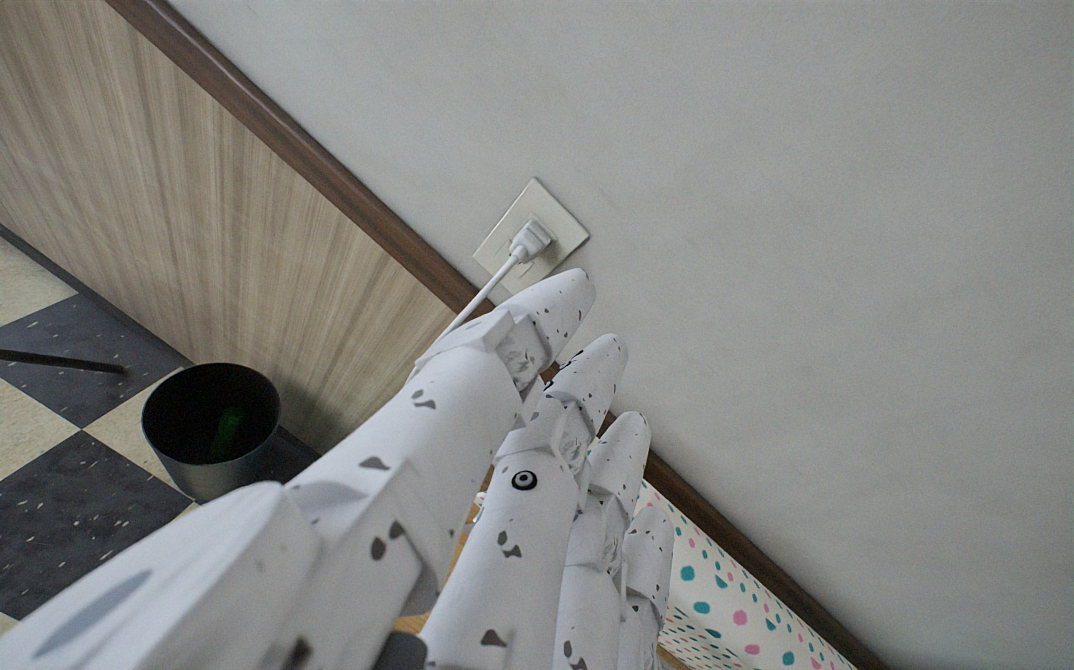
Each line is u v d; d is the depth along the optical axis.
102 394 0.954
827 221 0.261
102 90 0.461
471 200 0.361
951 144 0.215
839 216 0.257
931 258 0.252
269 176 0.443
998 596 0.420
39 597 0.776
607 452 0.082
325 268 0.514
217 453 0.931
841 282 0.282
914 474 0.362
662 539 0.084
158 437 0.767
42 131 0.573
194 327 0.843
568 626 0.051
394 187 0.387
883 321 0.287
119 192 0.599
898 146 0.224
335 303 0.559
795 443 0.395
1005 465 0.322
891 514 0.405
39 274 0.980
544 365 0.066
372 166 0.381
